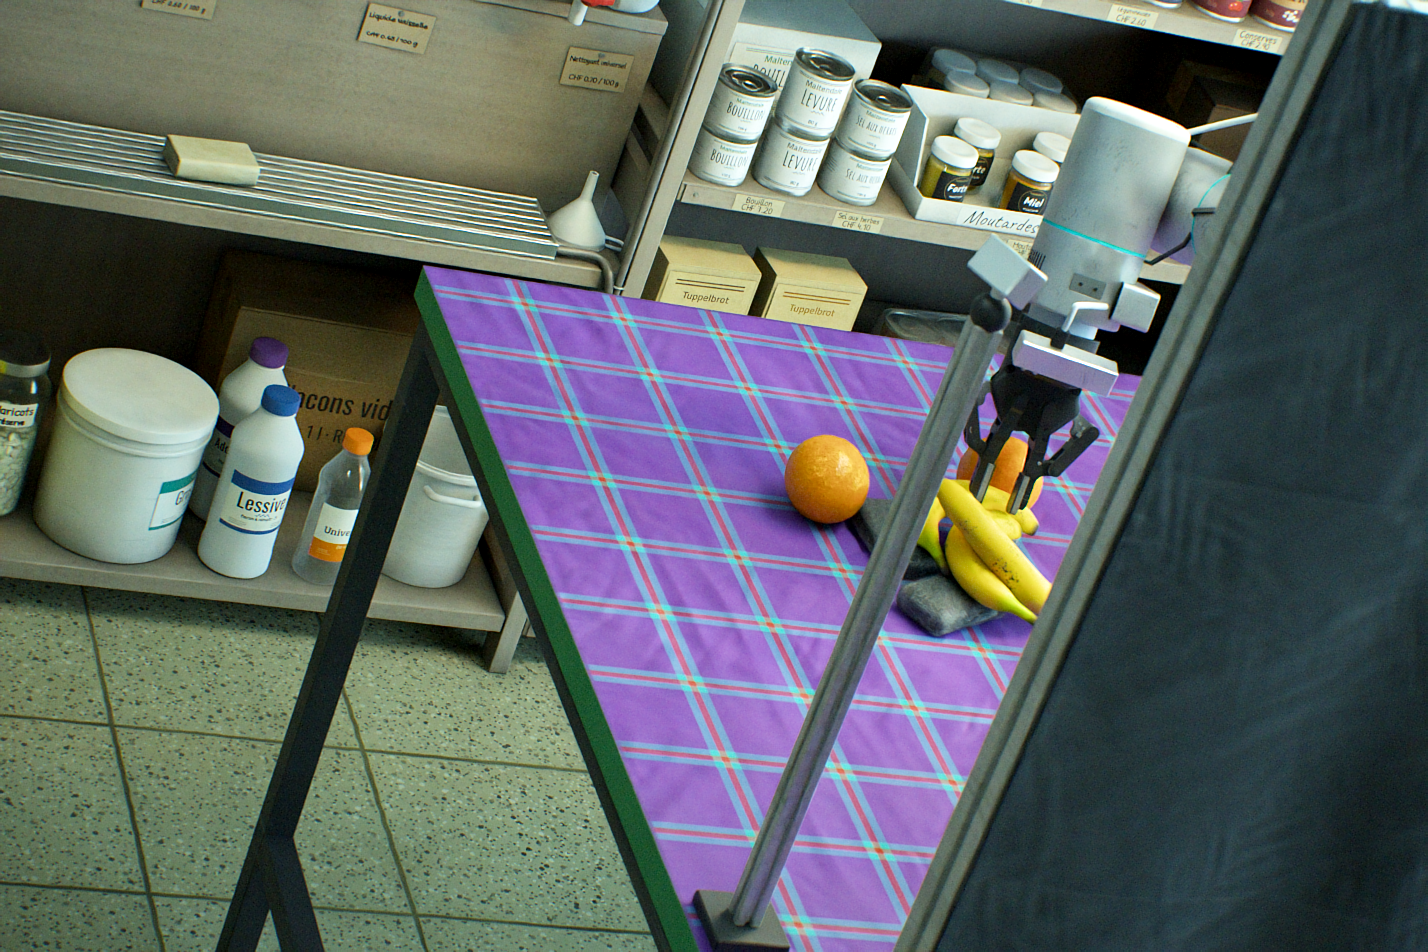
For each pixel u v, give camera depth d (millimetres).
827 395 3460
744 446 3316
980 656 3124
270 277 4472
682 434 3298
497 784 4291
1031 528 3288
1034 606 3161
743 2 4068
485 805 4246
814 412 3421
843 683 2553
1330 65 2004
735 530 3176
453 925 4028
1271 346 2087
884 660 3065
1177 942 2336
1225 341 2076
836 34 4356
